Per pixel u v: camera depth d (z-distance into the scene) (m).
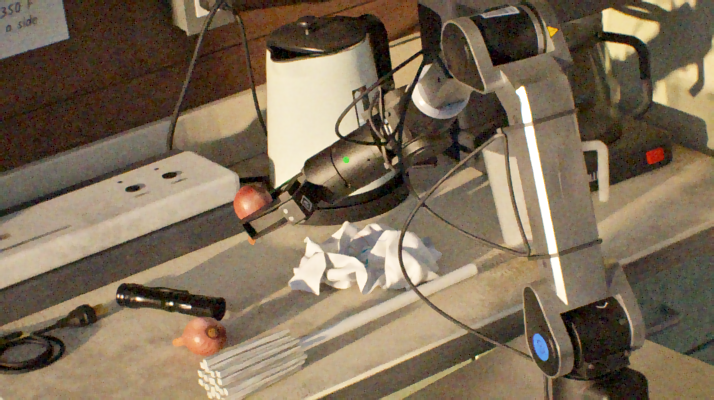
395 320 2.027
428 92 1.857
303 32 2.238
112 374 1.981
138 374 1.978
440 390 1.920
